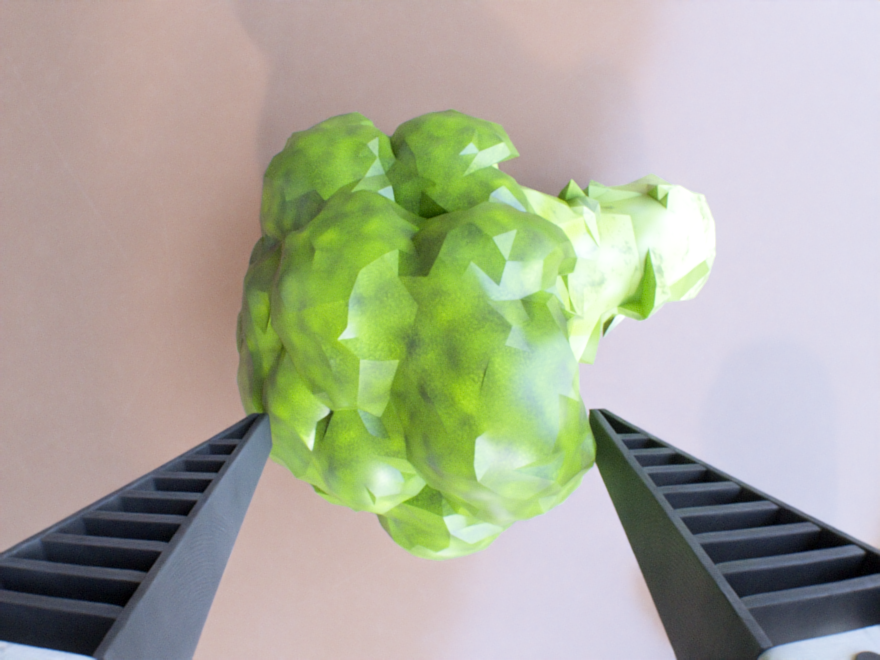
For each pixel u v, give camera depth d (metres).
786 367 0.269
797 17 0.265
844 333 0.271
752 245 0.265
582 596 0.263
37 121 0.236
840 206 0.269
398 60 0.249
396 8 0.248
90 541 0.085
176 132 0.242
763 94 0.264
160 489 0.109
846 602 0.071
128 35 0.238
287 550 0.251
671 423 0.264
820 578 0.080
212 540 0.100
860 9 0.269
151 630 0.073
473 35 0.252
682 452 0.117
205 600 0.094
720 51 0.262
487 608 0.259
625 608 0.265
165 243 0.243
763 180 0.265
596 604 0.264
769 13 0.264
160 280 0.243
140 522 0.092
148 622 0.073
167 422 0.245
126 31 0.238
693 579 0.082
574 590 0.263
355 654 0.255
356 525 0.253
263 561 0.250
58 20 0.235
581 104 0.257
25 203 0.237
